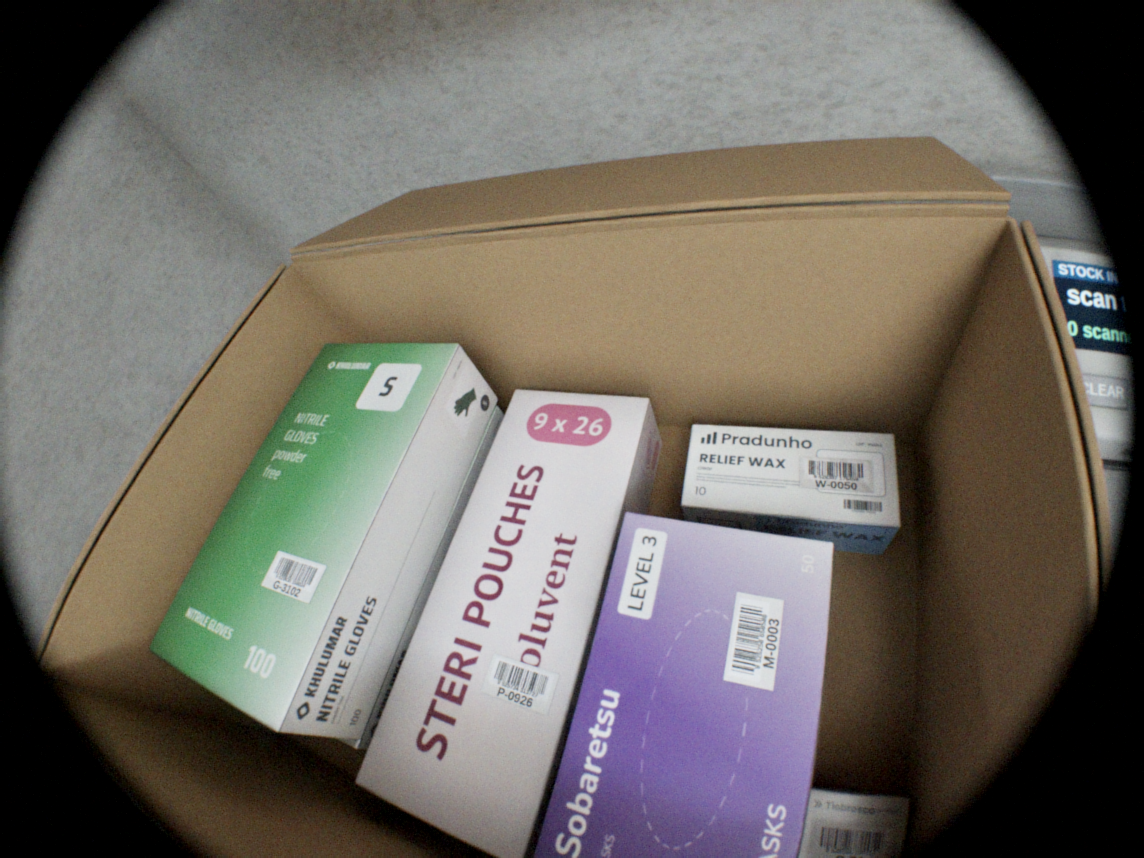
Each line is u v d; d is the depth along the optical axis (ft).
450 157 1.826
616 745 0.681
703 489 0.992
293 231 2.495
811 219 0.690
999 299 0.615
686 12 1.188
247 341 1.057
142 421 2.218
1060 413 0.441
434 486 1.025
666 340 1.002
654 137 1.525
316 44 1.552
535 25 1.331
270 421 1.125
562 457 1.087
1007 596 0.518
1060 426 0.439
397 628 0.944
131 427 2.173
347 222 1.250
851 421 1.045
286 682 0.738
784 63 1.217
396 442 0.958
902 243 0.669
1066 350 0.457
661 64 1.326
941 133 1.209
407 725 0.861
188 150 2.176
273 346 1.118
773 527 0.964
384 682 0.918
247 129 1.971
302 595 0.822
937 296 0.721
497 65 1.468
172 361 2.325
